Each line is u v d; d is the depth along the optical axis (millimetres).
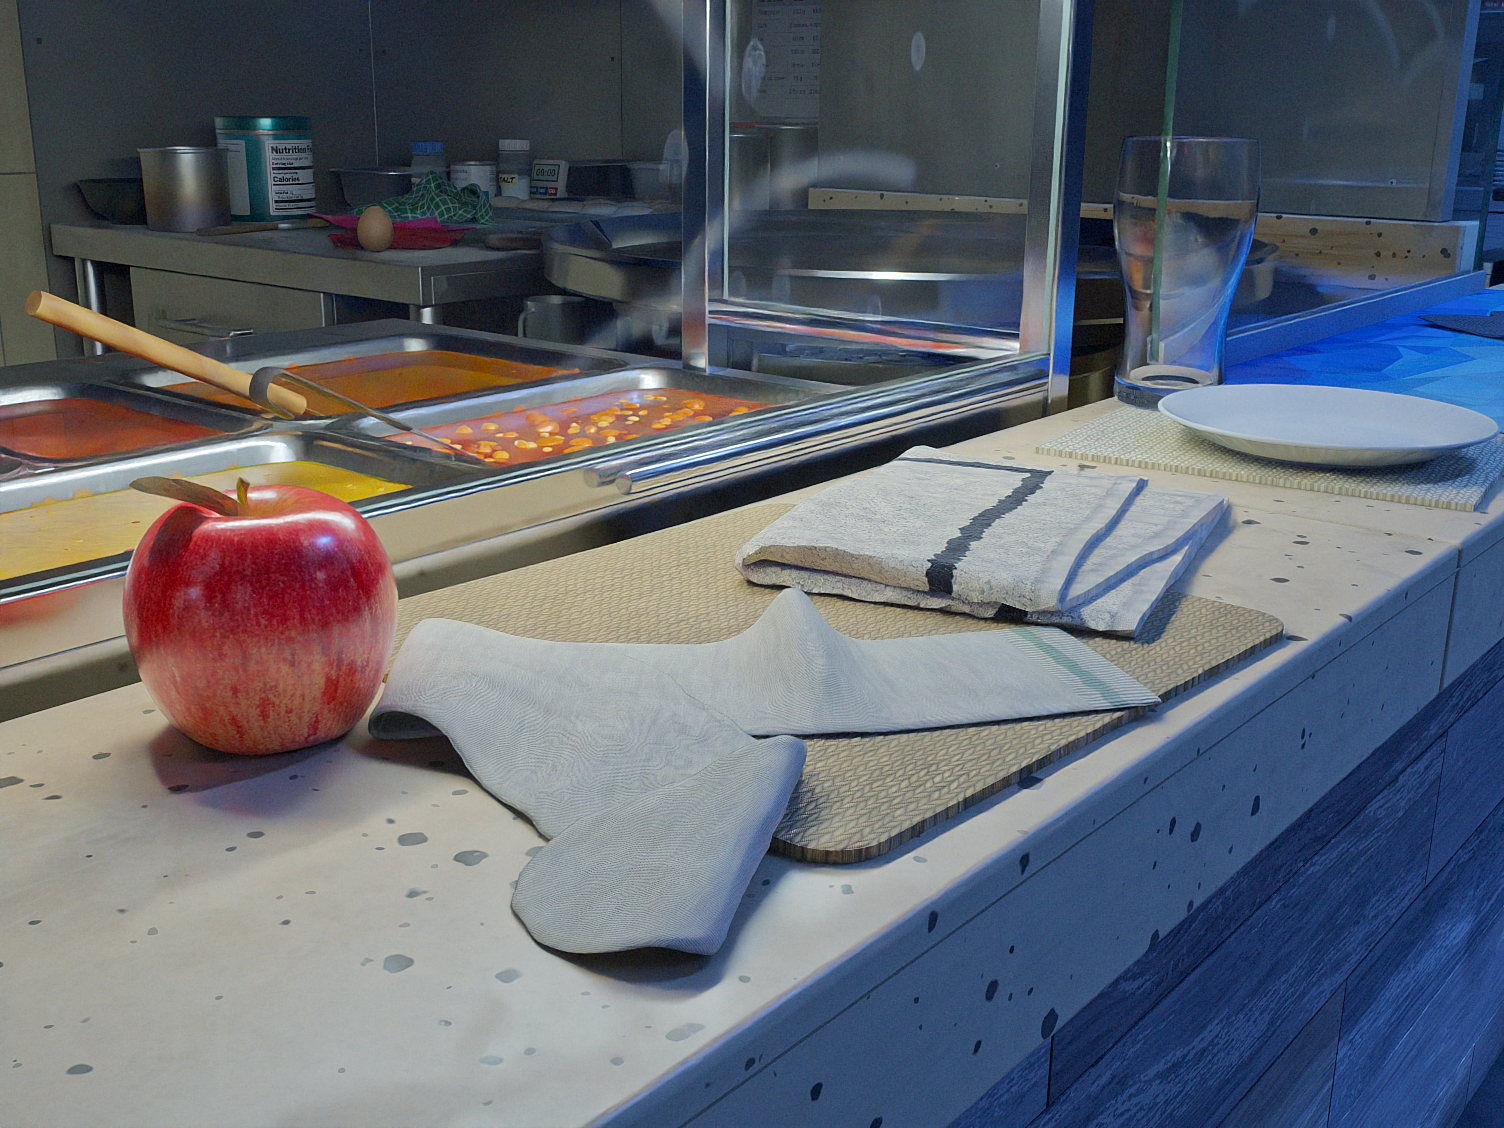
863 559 609
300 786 455
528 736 475
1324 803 1103
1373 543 717
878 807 437
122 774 462
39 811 438
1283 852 1053
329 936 375
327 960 365
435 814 439
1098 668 538
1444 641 726
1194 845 527
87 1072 322
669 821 411
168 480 454
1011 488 746
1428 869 1374
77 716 504
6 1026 338
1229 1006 1027
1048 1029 463
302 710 461
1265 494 803
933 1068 411
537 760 465
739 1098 342
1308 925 1129
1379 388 1096
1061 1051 828
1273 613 618
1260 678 551
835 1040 369
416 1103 314
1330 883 1152
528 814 434
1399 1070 1434
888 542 638
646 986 356
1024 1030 450
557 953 369
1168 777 497
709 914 368
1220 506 744
